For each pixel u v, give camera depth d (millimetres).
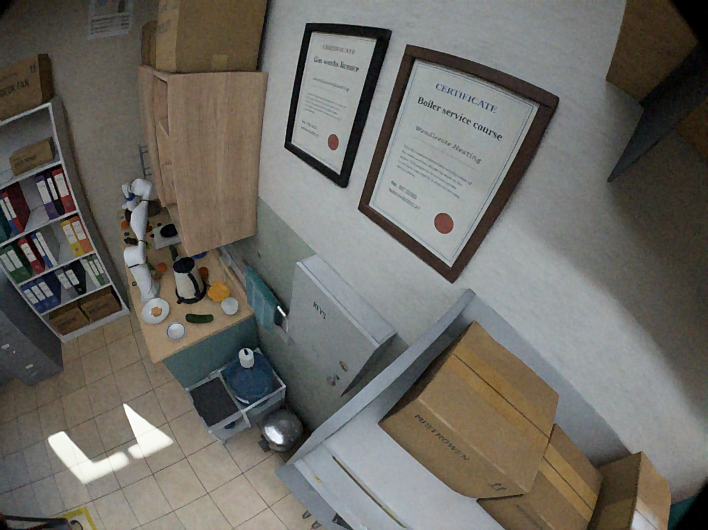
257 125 694
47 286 1186
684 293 142
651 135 95
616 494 135
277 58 547
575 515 143
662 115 78
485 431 204
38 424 931
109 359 1602
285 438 1333
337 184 545
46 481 675
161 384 1639
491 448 191
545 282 308
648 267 183
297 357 1159
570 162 232
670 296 161
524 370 267
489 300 390
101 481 934
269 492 1317
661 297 172
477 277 395
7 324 801
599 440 242
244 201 857
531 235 306
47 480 686
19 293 1018
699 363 118
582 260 257
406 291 526
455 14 242
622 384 228
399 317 568
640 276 194
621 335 227
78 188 1195
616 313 230
